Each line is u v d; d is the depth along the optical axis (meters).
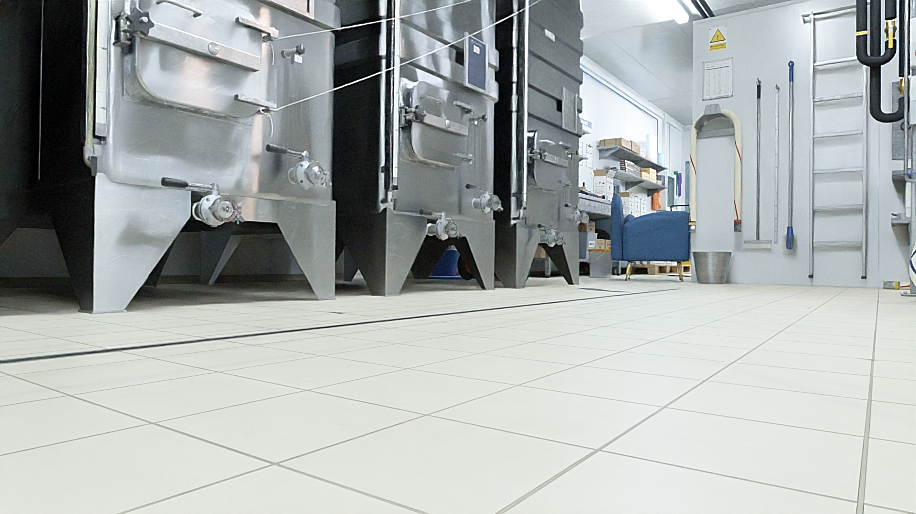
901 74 3.144
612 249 5.354
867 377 0.811
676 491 0.397
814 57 4.518
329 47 2.233
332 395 0.667
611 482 0.412
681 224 5.035
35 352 0.935
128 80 1.633
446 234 2.708
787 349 1.074
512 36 3.407
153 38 1.599
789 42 4.618
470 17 2.990
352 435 0.516
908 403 0.659
